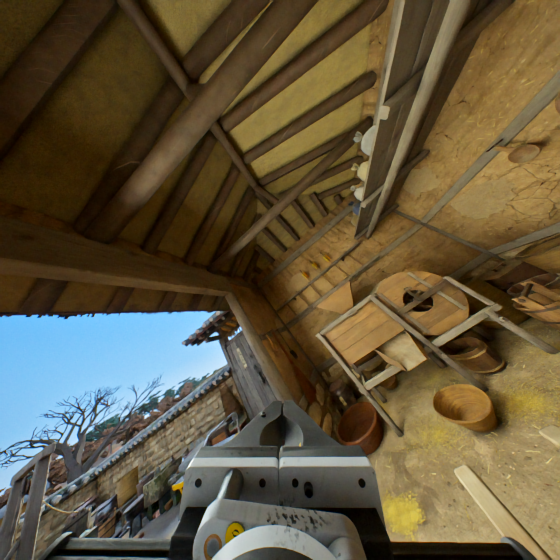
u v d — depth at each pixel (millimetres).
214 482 59
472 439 839
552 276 1151
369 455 1135
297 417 103
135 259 1195
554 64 781
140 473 3775
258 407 3016
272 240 2867
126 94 1071
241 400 3233
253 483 59
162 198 1436
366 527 50
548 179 1062
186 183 1479
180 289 1406
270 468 60
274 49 870
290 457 64
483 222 1562
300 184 1764
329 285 2438
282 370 1564
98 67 948
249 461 63
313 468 60
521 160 1030
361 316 1486
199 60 1129
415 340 1239
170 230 1579
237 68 833
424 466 871
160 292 1688
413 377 1555
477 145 1191
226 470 61
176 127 887
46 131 872
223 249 2137
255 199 2512
